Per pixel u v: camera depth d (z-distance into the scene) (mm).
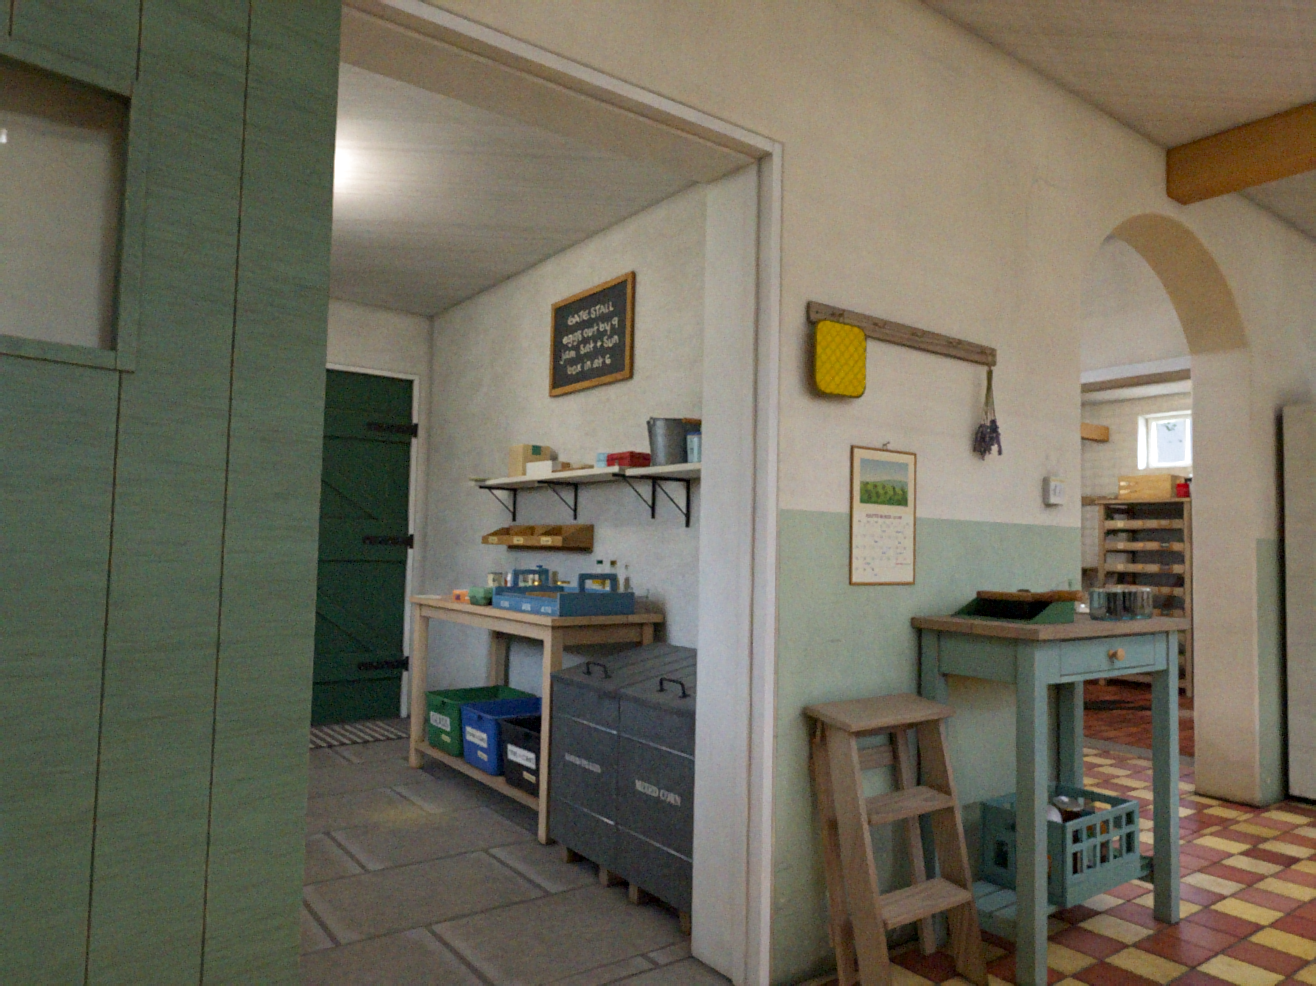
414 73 1837
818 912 2173
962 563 2561
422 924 2406
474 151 3104
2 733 1139
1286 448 3897
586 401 3898
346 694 5036
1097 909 2613
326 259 1468
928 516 2476
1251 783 3743
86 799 1204
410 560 5258
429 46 1714
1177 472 7293
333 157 1480
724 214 2302
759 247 2186
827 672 2218
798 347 2194
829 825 2118
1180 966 2260
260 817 1371
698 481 3237
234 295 1360
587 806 2782
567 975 2141
